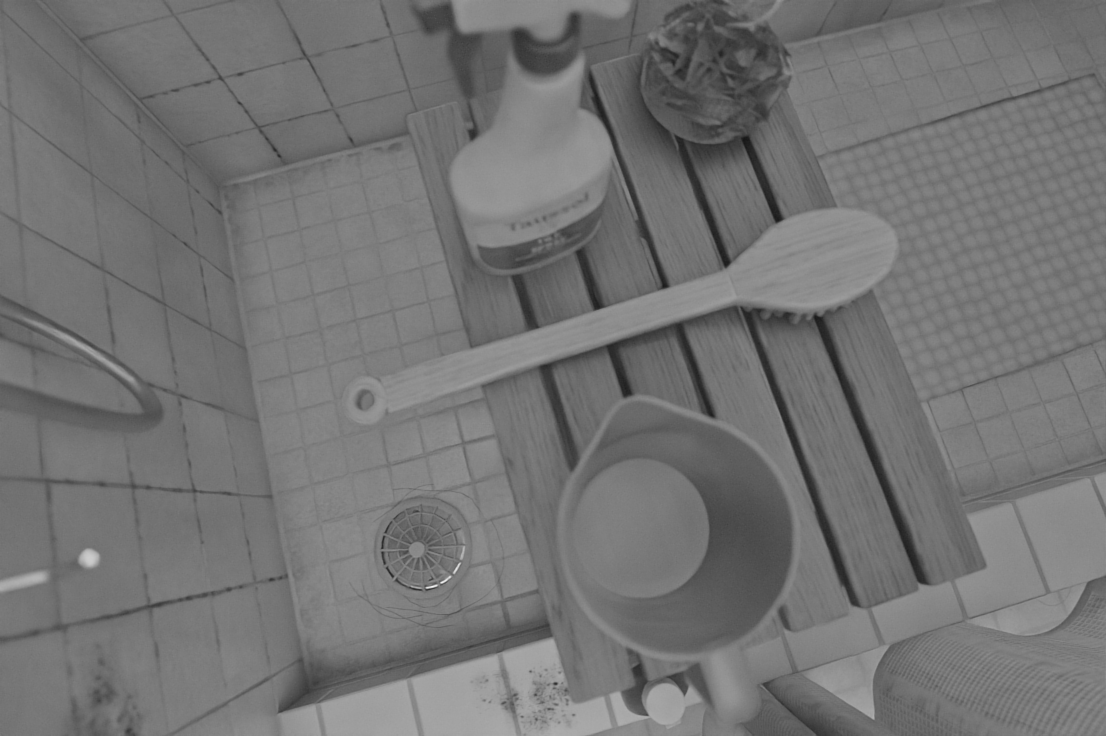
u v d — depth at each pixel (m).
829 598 0.462
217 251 0.945
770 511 0.359
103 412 0.385
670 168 0.532
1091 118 1.032
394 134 1.019
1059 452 0.924
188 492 0.696
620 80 0.550
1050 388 0.944
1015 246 0.986
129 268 0.694
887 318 0.963
